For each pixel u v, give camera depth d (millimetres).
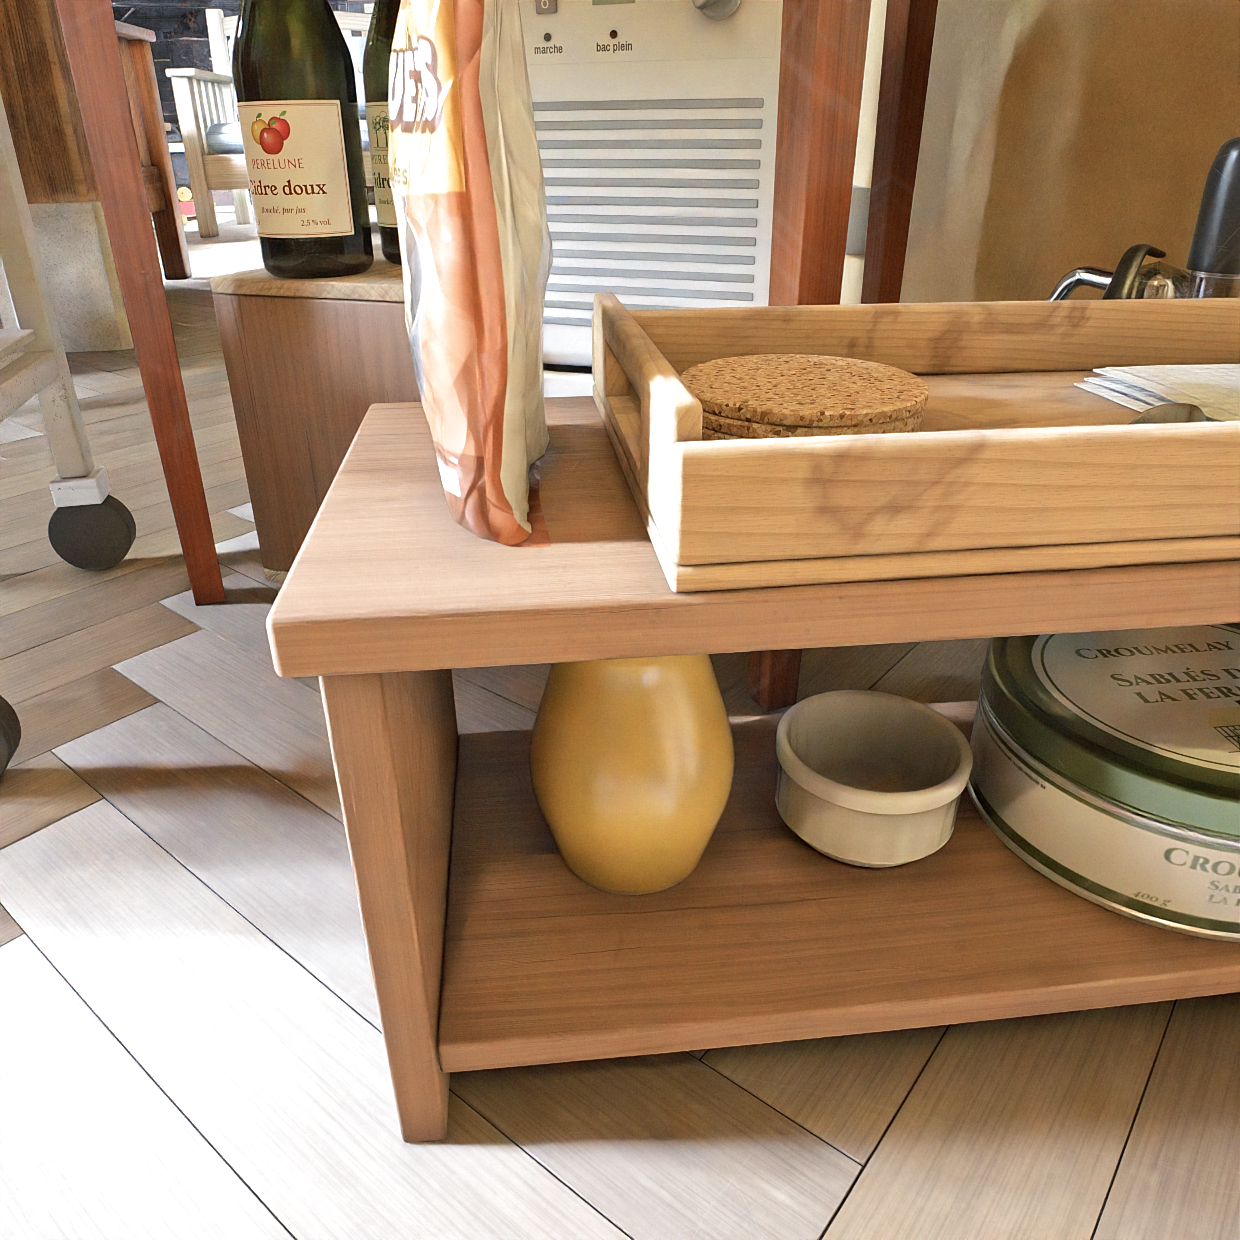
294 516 799
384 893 311
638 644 270
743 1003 369
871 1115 381
